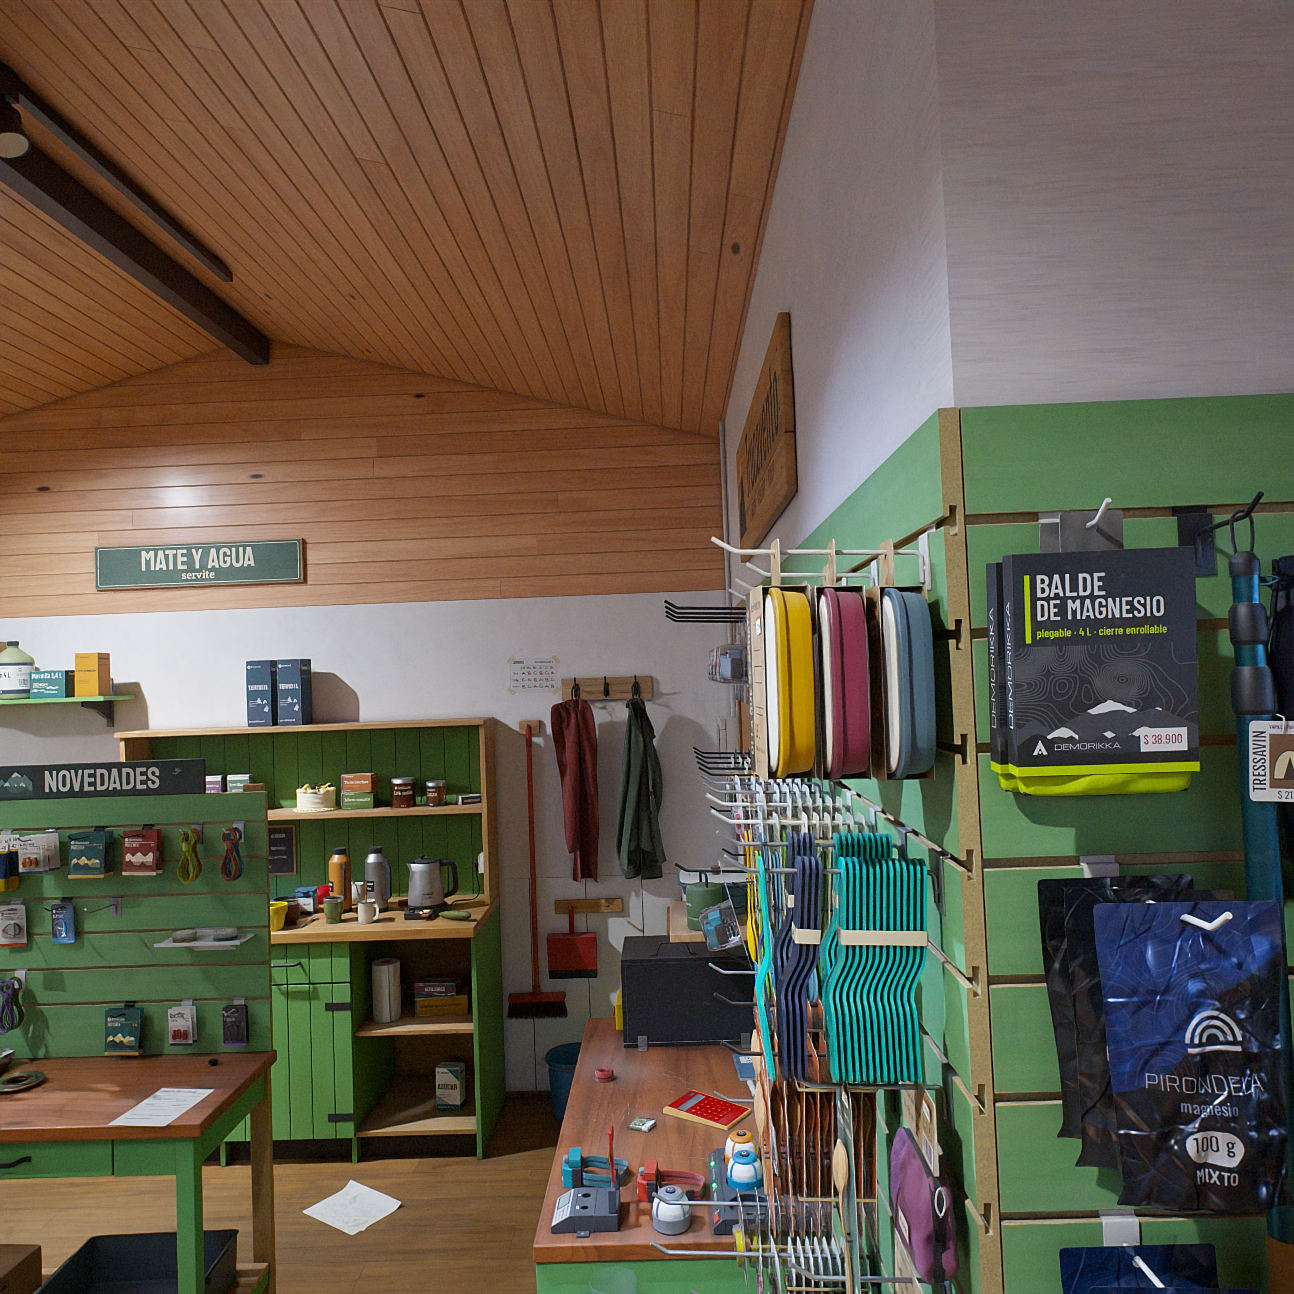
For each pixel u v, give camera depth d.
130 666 4.555
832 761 0.873
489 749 4.367
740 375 3.288
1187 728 0.794
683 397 3.991
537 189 2.445
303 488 4.568
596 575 4.523
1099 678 0.796
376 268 3.293
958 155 0.915
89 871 2.822
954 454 0.885
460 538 4.543
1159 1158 0.706
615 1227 1.762
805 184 1.734
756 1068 1.361
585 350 3.665
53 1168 2.438
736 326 3.066
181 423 4.592
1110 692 0.796
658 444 4.540
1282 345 0.902
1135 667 0.794
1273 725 0.782
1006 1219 0.871
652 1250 1.726
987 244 0.911
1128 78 0.914
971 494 0.883
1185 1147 0.699
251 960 2.872
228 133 2.539
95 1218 3.560
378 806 4.427
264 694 4.359
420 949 4.464
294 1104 3.891
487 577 4.535
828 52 1.466
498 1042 4.313
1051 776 0.805
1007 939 0.868
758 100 1.866
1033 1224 0.859
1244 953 0.715
